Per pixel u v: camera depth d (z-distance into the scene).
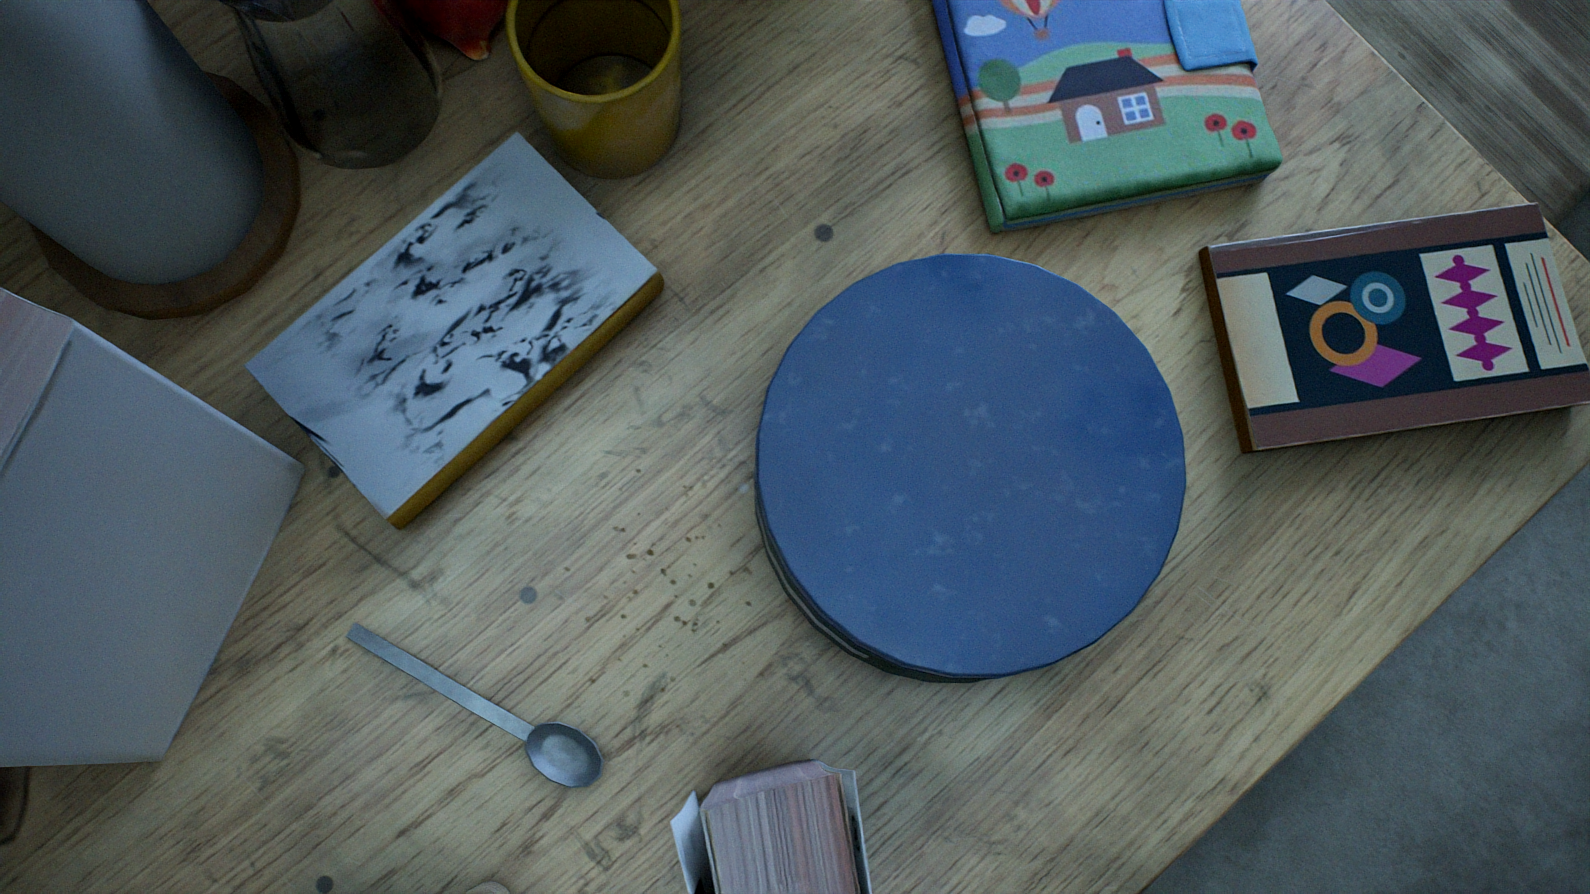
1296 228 0.685
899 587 0.565
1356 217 0.687
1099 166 0.661
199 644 0.599
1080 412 0.583
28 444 0.415
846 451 0.575
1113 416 0.583
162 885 0.602
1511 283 0.665
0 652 0.448
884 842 0.617
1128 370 0.587
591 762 0.615
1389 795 1.371
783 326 0.665
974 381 0.584
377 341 0.626
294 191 0.659
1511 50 1.032
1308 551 0.652
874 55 0.696
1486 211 0.674
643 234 0.671
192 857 0.605
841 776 0.425
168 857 0.604
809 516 0.569
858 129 0.687
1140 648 0.639
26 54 0.459
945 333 0.588
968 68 0.670
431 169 0.674
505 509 0.641
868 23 0.699
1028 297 0.592
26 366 0.413
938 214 0.679
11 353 0.414
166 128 0.550
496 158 0.647
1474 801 1.373
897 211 0.679
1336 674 0.640
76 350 0.422
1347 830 1.363
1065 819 0.622
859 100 0.690
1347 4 1.035
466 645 0.628
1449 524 0.657
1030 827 0.621
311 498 0.639
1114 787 0.626
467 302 0.632
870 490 0.572
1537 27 1.037
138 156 0.543
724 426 0.653
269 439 0.644
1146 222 0.683
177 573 0.550
